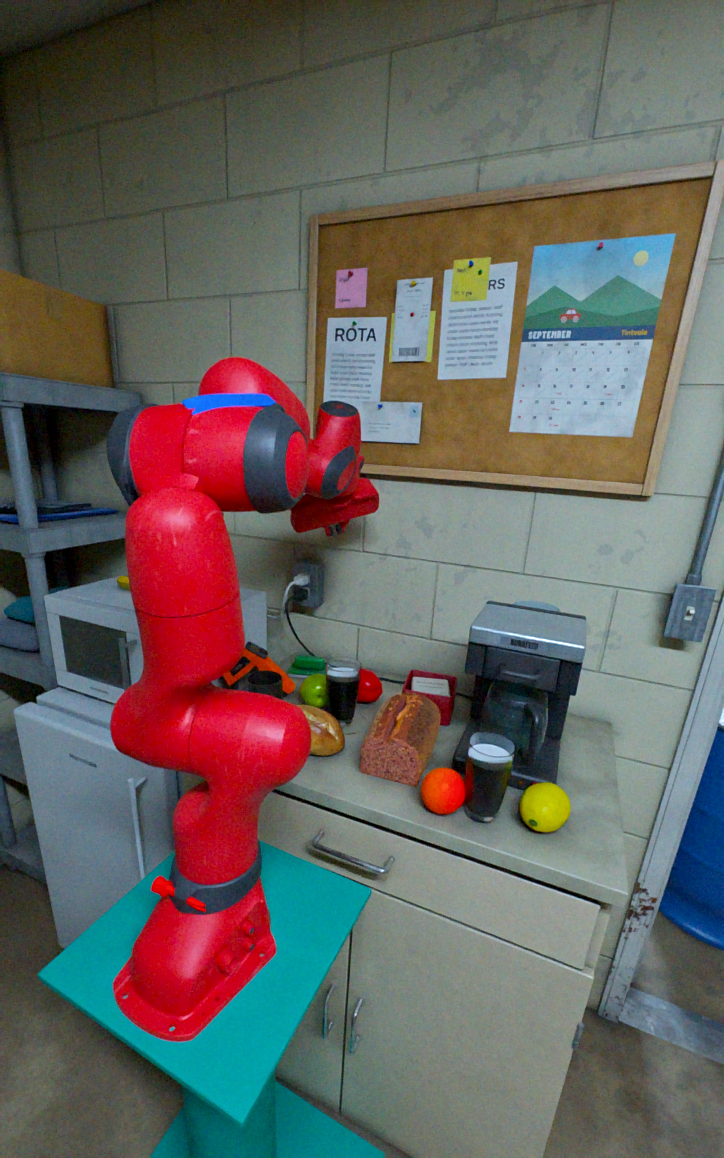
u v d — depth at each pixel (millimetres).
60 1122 1127
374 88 1017
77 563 1768
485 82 943
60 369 1284
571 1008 820
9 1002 1359
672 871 1691
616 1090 1244
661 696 1121
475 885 828
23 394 1145
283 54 1065
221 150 1173
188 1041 594
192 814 625
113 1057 1252
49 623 1244
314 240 1123
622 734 1178
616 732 1182
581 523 1089
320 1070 1147
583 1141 1146
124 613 1131
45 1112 1142
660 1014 1416
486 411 1088
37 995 1380
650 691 1127
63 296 1261
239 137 1149
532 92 920
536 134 935
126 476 510
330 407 891
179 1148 1088
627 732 1172
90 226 1370
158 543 458
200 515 469
